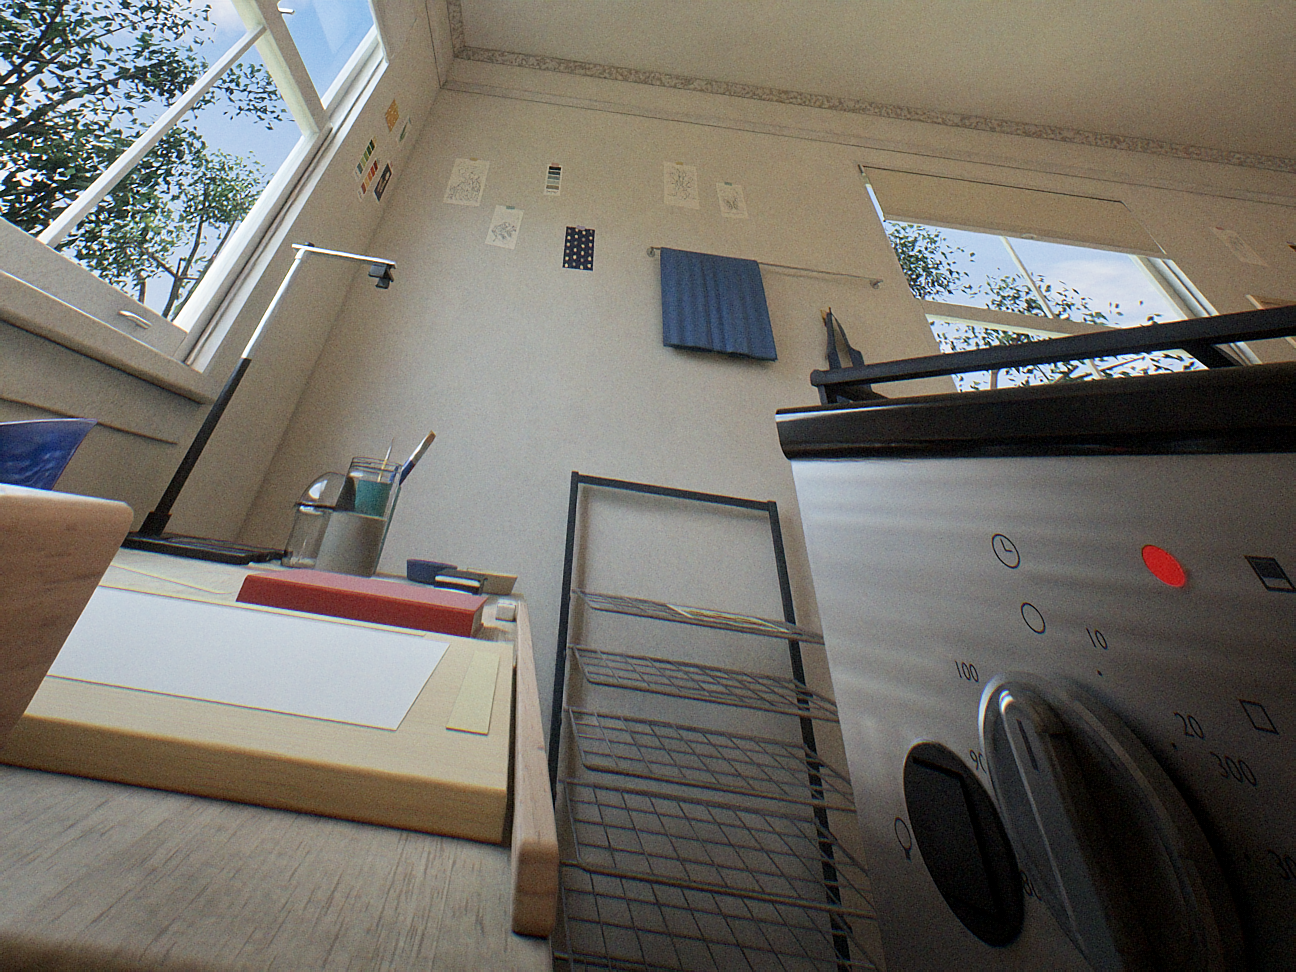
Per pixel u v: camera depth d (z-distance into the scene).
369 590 0.410
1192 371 0.134
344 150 1.358
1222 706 0.109
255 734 0.161
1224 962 0.089
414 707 0.206
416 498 1.169
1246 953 0.095
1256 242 1.984
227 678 0.205
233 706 0.180
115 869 0.114
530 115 2.139
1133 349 0.165
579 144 2.041
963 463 0.163
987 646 0.139
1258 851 0.099
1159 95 2.135
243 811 0.141
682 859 0.695
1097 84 2.129
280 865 0.123
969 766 0.131
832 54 2.171
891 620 0.157
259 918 0.106
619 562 1.119
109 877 0.111
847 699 0.156
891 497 0.173
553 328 1.486
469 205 1.777
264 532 1.102
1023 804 0.112
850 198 1.961
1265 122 2.179
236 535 1.089
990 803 0.126
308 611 0.382
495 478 1.210
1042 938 0.112
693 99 2.314
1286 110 2.118
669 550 1.142
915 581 0.157
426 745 0.172
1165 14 1.853
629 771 0.699
